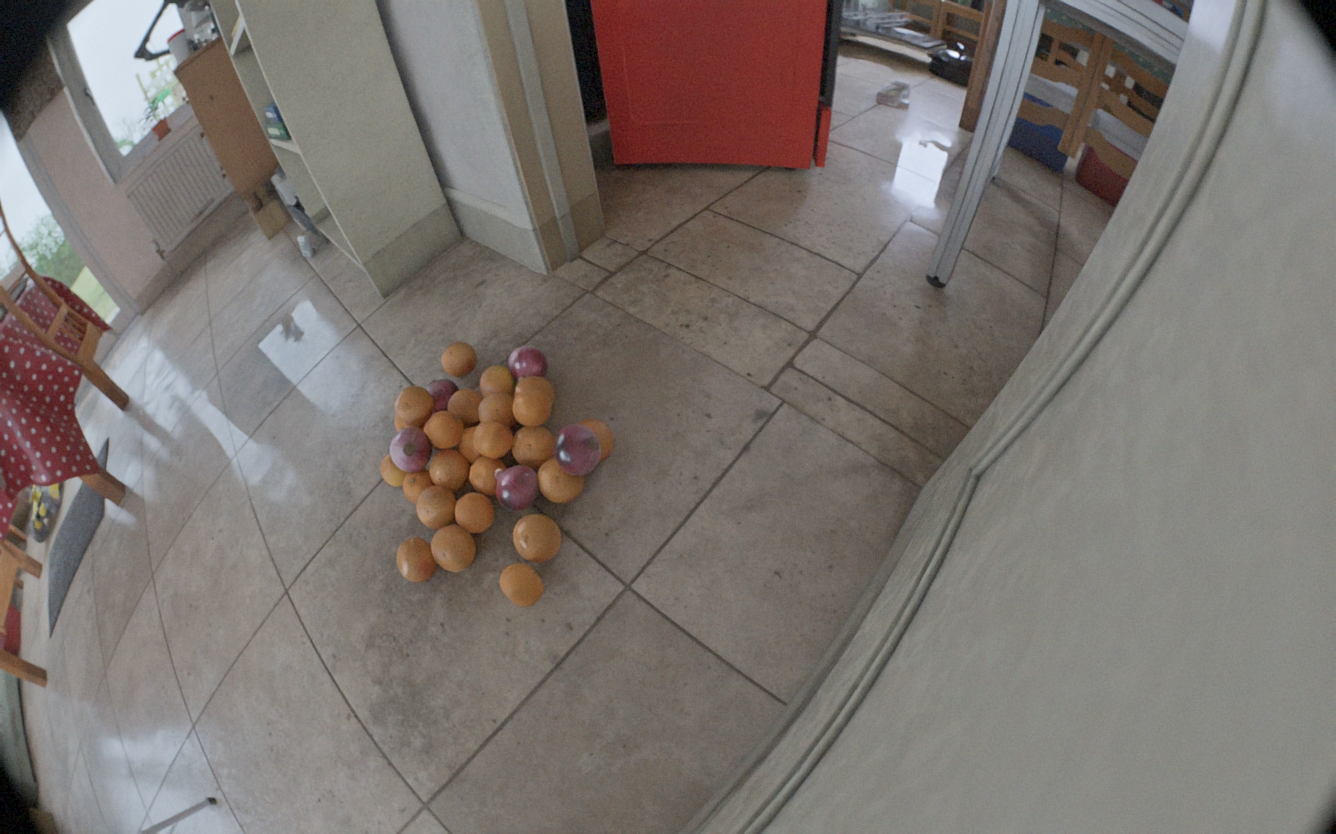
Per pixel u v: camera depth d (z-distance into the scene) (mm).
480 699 529
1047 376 283
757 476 683
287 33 393
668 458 705
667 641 569
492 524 661
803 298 869
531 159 727
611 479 692
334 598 598
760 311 854
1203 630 55
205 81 666
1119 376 173
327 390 828
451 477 650
